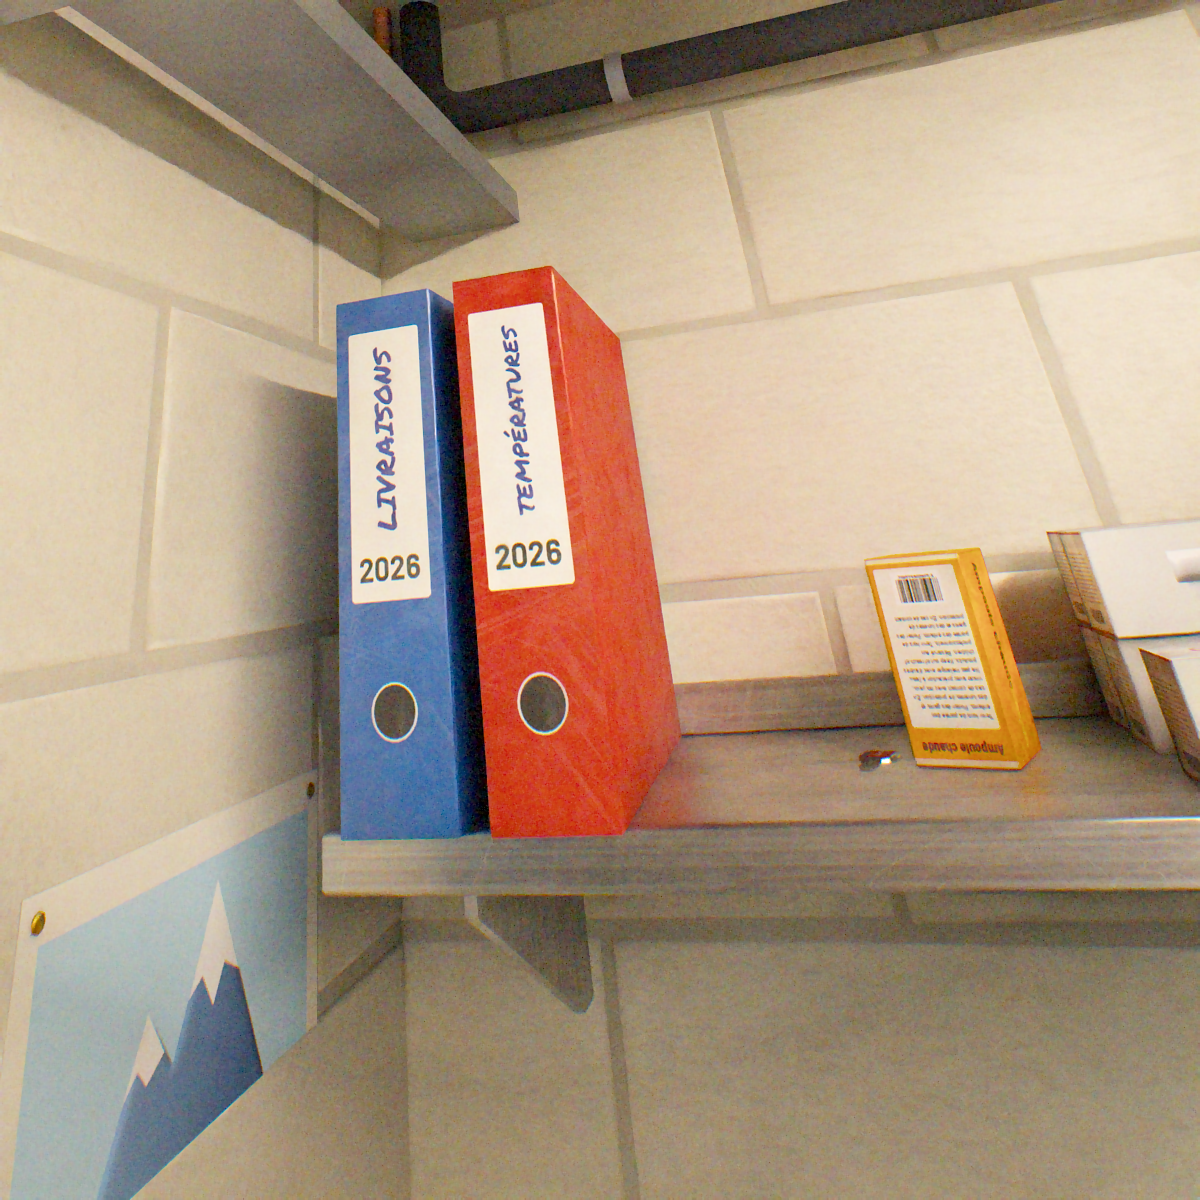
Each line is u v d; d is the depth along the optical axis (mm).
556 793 507
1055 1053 608
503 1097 689
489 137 1053
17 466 501
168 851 538
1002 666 577
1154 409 742
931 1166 604
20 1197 410
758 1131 637
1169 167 814
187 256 692
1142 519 714
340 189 862
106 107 643
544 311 630
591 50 1060
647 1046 675
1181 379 745
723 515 810
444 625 565
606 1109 667
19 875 446
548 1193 658
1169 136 825
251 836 609
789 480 805
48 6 523
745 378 853
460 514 625
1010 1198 587
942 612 586
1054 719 662
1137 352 763
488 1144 680
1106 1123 588
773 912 685
